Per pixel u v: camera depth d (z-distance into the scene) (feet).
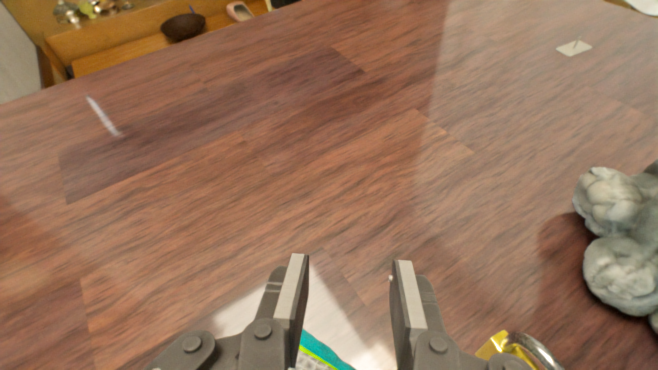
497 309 0.852
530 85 1.397
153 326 0.883
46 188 1.216
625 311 0.782
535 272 0.904
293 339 0.359
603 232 0.862
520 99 1.347
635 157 1.125
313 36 1.768
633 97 1.310
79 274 0.992
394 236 1.001
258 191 1.142
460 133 1.250
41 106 1.537
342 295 0.901
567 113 1.279
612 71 1.419
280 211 1.085
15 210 1.162
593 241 0.871
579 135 1.204
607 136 1.192
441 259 0.945
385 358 0.799
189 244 1.031
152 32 6.725
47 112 1.505
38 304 0.942
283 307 0.361
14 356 0.859
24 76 4.179
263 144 1.284
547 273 0.901
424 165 1.165
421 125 1.291
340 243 0.998
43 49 5.655
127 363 0.831
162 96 1.523
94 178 1.232
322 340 0.834
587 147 1.166
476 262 0.933
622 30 1.608
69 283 0.976
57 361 0.844
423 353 0.310
